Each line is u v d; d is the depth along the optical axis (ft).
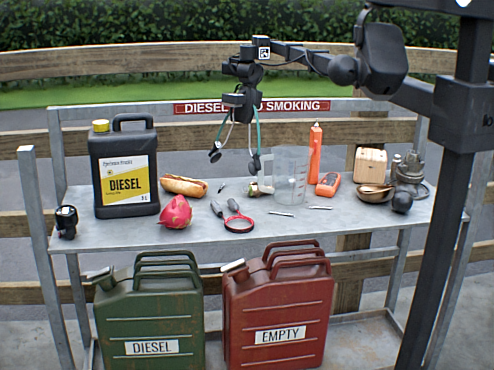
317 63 3.485
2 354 5.775
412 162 4.879
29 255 8.121
